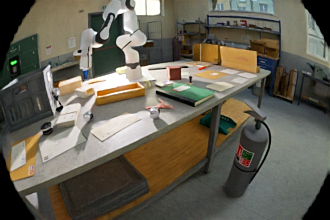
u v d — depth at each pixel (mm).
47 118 740
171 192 1191
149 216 974
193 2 4424
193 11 4593
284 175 1147
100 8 3455
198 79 1295
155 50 4832
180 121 717
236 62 1726
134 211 839
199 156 1289
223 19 3944
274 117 2212
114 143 558
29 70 2368
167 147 1416
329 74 1997
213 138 1173
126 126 663
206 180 1286
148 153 1345
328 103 2211
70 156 475
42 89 689
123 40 1173
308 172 1056
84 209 689
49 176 369
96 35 819
